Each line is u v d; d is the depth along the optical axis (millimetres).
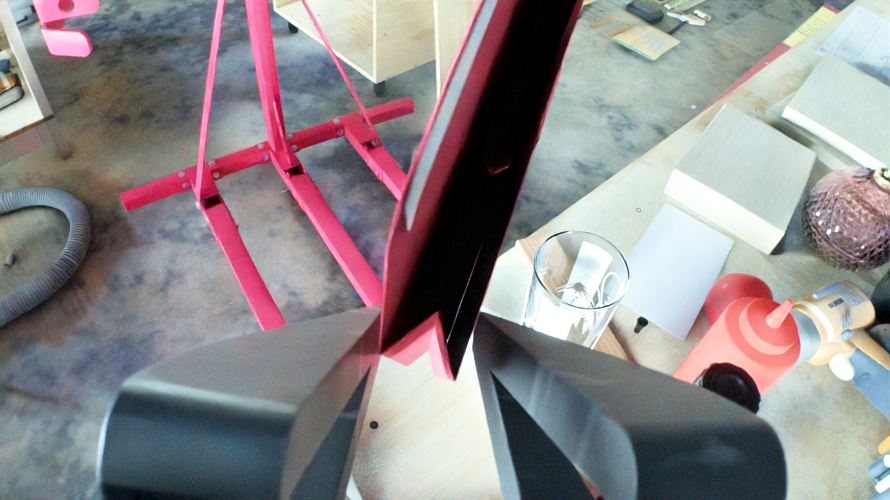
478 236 283
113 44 2456
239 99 2230
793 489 430
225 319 1577
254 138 2082
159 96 2213
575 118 2328
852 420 474
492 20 88
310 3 2544
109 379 1419
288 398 59
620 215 619
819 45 977
